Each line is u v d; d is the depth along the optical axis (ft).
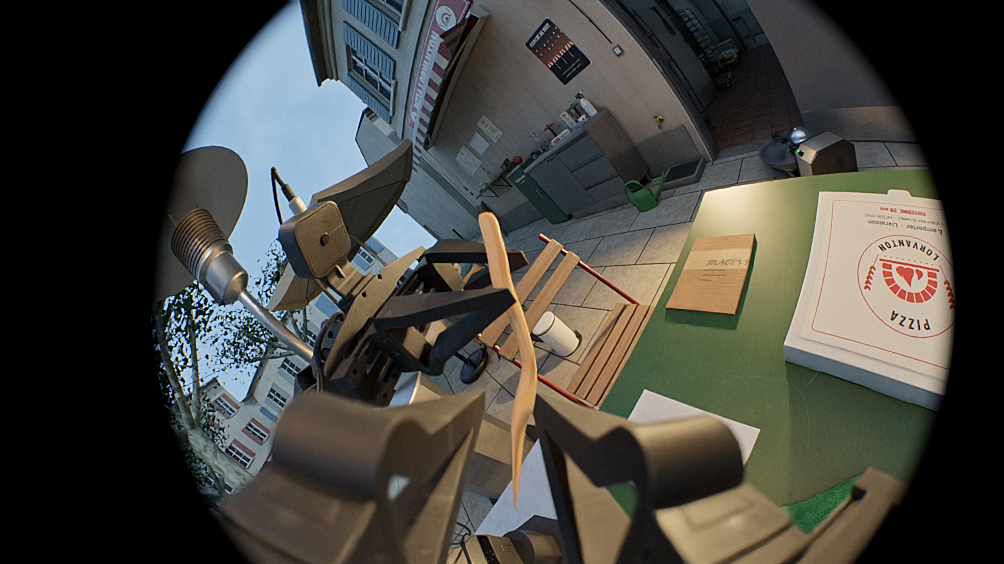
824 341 0.614
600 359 2.706
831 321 0.621
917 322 0.319
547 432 0.270
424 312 0.419
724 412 0.874
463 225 33.601
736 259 1.257
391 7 5.397
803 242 0.979
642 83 5.524
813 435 0.559
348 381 0.385
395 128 14.135
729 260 1.291
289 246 0.397
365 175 5.945
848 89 1.940
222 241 1.629
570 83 6.654
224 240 1.674
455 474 0.202
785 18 1.803
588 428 0.183
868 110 1.852
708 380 1.012
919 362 0.276
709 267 1.373
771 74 7.131
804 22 1.573
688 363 1.137
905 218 0.428
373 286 0.560
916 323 0.322
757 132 5.540
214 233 1.503
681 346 1.223
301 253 0.409
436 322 7.110
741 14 14.520
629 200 7.392
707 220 1.636
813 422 0.584
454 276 0.672
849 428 0.463
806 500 0.438
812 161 2.704
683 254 1.615
